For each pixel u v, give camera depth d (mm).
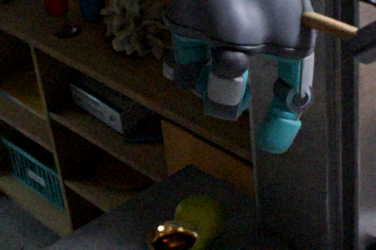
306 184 1146
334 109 1071
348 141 1095
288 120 656
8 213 2879
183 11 589
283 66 643
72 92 2343
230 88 587
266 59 1100
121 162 2505
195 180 1380
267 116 663
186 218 1217
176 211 1234
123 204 1347
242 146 1720
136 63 2043
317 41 1016
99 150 2523
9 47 2810
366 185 1096
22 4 2381
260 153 1195
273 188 1206
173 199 1346
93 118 2301
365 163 1077
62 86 2355
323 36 1005
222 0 575
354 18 971
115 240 1278
